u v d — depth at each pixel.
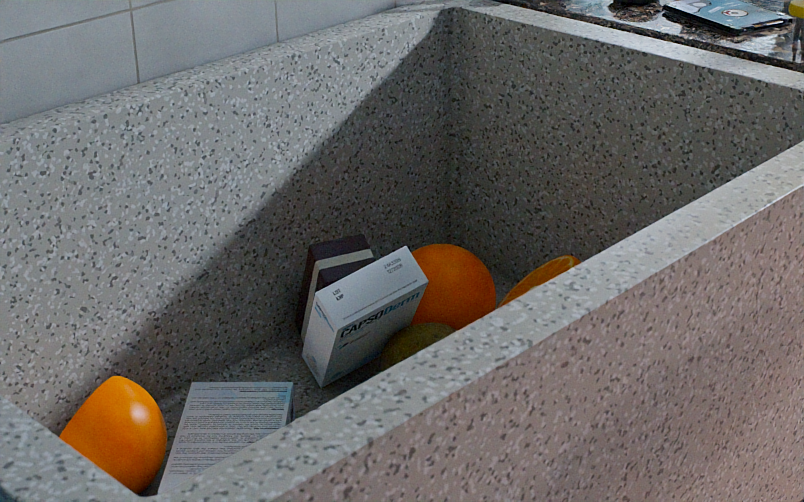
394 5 1.235
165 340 1.087
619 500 0.787
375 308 1.000
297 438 0.584
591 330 0.696
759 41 1.114
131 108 0.998
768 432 0.929
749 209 0.800
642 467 0.796
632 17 1.187
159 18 1.042
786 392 0.929
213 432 1.000
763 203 0.808
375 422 0.595
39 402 1.010
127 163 1.009
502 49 1.208
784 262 0.853
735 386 0.860
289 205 1.149
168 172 1.041
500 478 0.676
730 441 0.883
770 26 1.147
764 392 0.899
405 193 1.258
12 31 0.950
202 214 1.079
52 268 0.985
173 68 1.067
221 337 1.132
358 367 1.134
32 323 0.985
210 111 1.055
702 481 0.870
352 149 1.188
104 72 1.019
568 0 1.244
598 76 1.137
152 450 0.947
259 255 1.139
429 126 1.257
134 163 1.014
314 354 1.089
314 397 1.110
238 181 1.098
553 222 1.227
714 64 1.059
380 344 1.107
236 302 1.134
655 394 0.777
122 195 1.014
